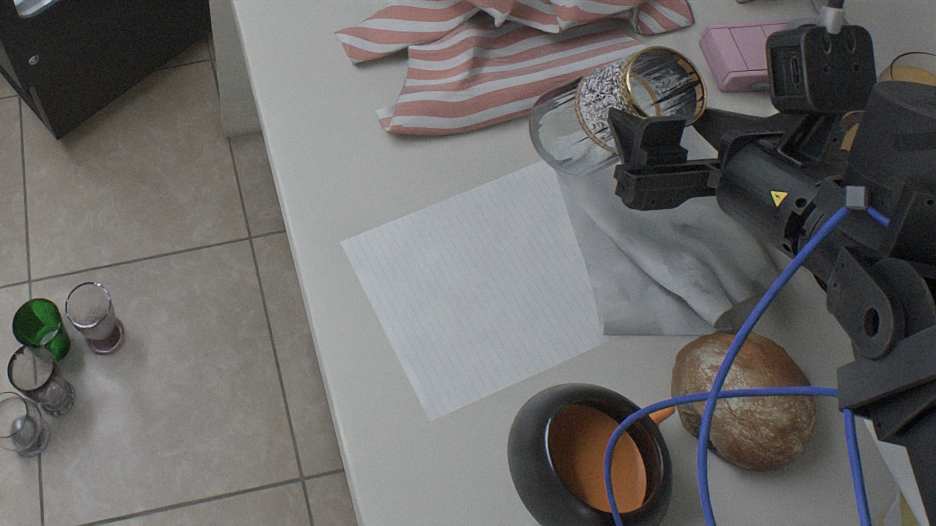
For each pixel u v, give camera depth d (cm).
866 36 47.0
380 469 68.2
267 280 171.2
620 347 72.5
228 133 189.1
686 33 90.6
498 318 74.5
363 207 81.3
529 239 78.5
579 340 73.0
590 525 60.4
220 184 184.0
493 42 89.2
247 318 167.0
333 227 80.3
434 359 72.8
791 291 74.4
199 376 161.2
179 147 189.9
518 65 87.0
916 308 36.3
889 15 84.7
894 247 40.1
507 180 82.0
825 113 47.0
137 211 181.5
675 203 52.5
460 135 85.1
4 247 178.4
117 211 181.7
